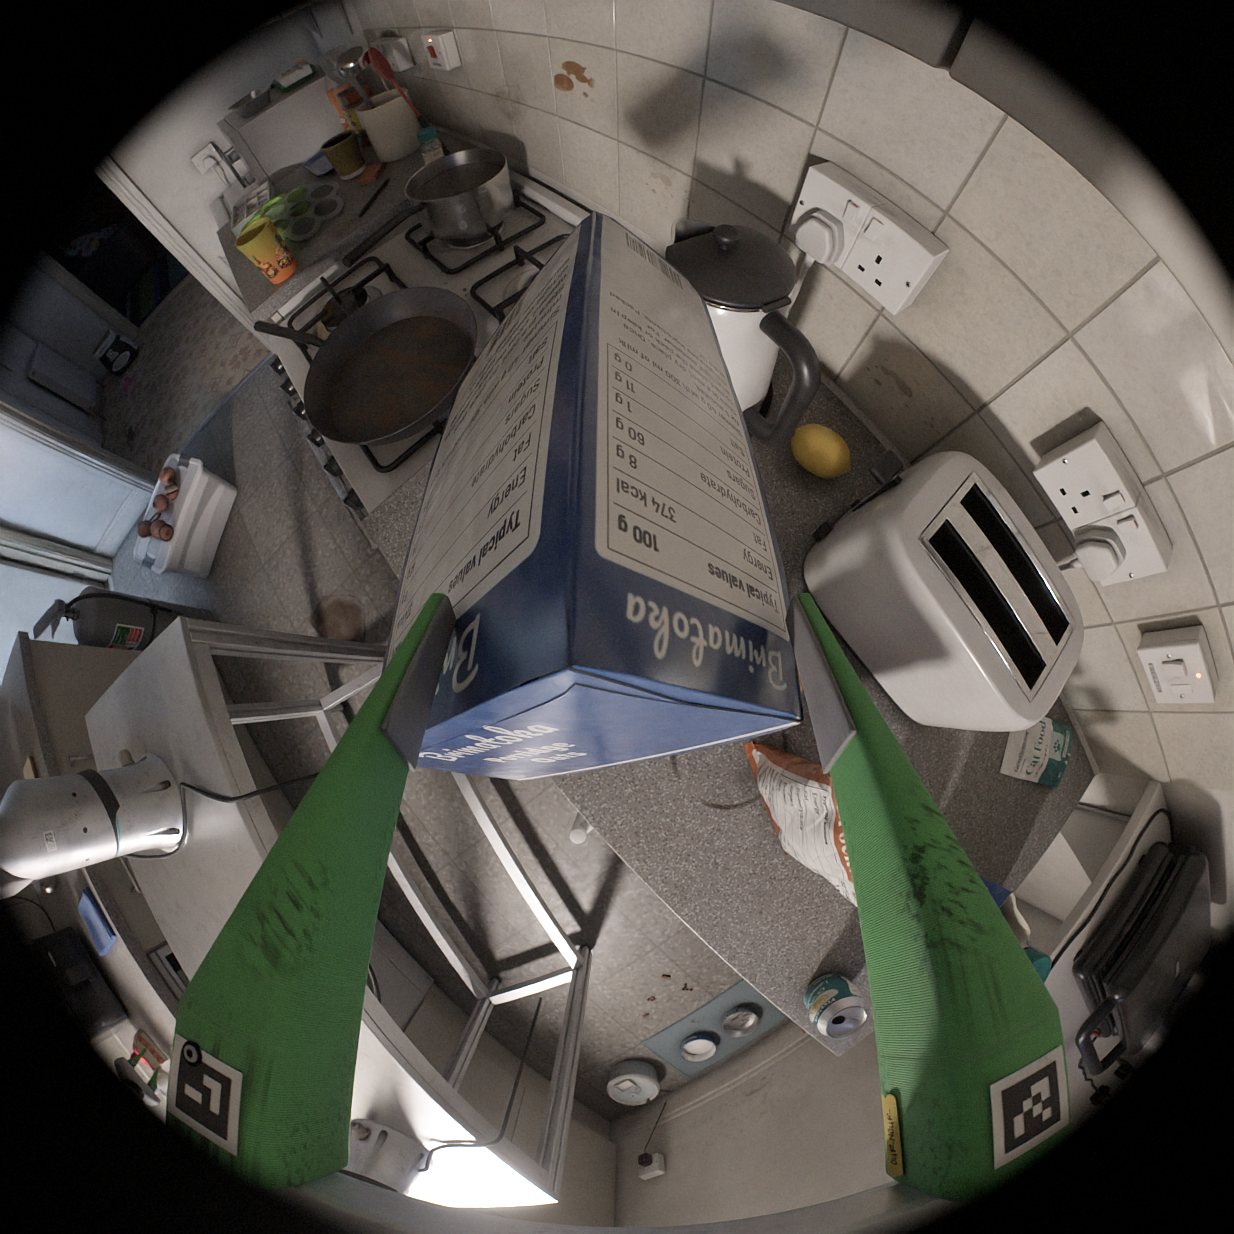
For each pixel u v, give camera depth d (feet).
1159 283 0.402
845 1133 2.099
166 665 1.542
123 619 3.111
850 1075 2.746
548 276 0.528
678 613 0.263
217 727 1.571
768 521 0.409
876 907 0.176
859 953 1.451
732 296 1.034
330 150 1.754
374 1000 1.479
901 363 1.374
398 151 2.026
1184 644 0.771
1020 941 1.006
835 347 1.591
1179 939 0.626
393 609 4.678
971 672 1.033
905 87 0.539
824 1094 2.700
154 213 2.042
